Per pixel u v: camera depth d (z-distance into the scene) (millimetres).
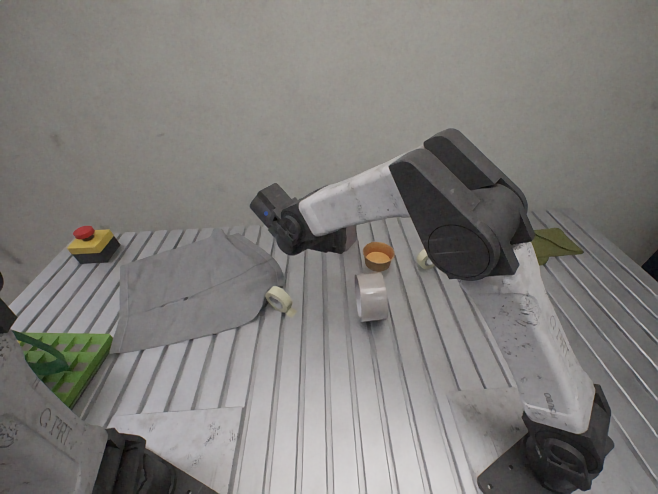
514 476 382
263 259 725
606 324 570
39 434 214
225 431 438
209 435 435
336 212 368
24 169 782
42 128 713
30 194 833
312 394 486
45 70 632
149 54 618
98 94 666
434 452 422
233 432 437
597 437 294
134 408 476
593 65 652
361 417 458
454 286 650
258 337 581
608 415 321
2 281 186
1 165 773
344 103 692
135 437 354
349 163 794
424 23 594
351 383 509
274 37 603
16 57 615
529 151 784
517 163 806
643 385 488
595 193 878
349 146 762
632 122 739
